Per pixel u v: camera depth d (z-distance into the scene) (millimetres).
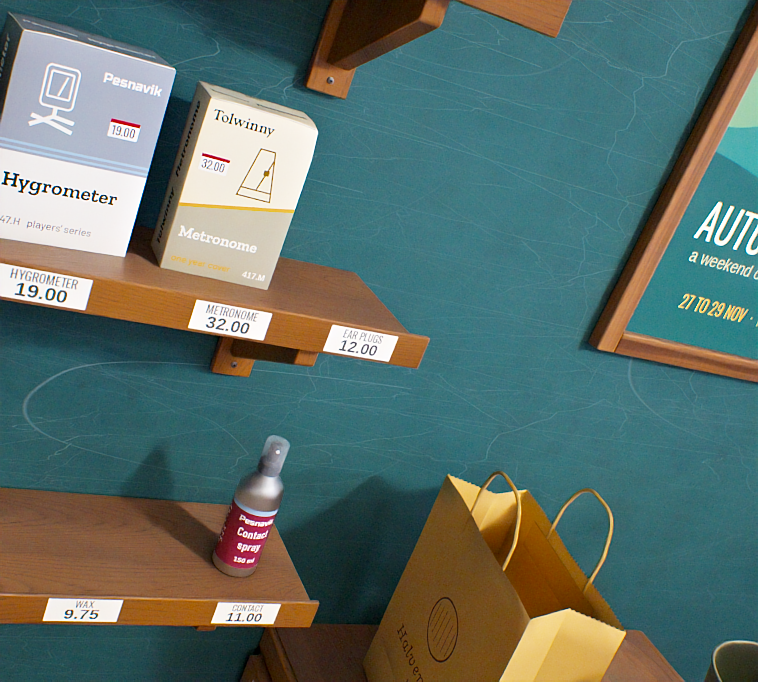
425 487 1179
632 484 1318
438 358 1092
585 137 1025
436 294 1049
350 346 819
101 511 980
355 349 822
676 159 1083
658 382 1242
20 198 732
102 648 1111
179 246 801
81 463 986
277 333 787
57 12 781
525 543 1087
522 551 1104
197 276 817
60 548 906
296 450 1079
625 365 1206
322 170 931
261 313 772
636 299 1130
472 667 947
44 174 732
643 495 1338
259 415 1038
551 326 1131
